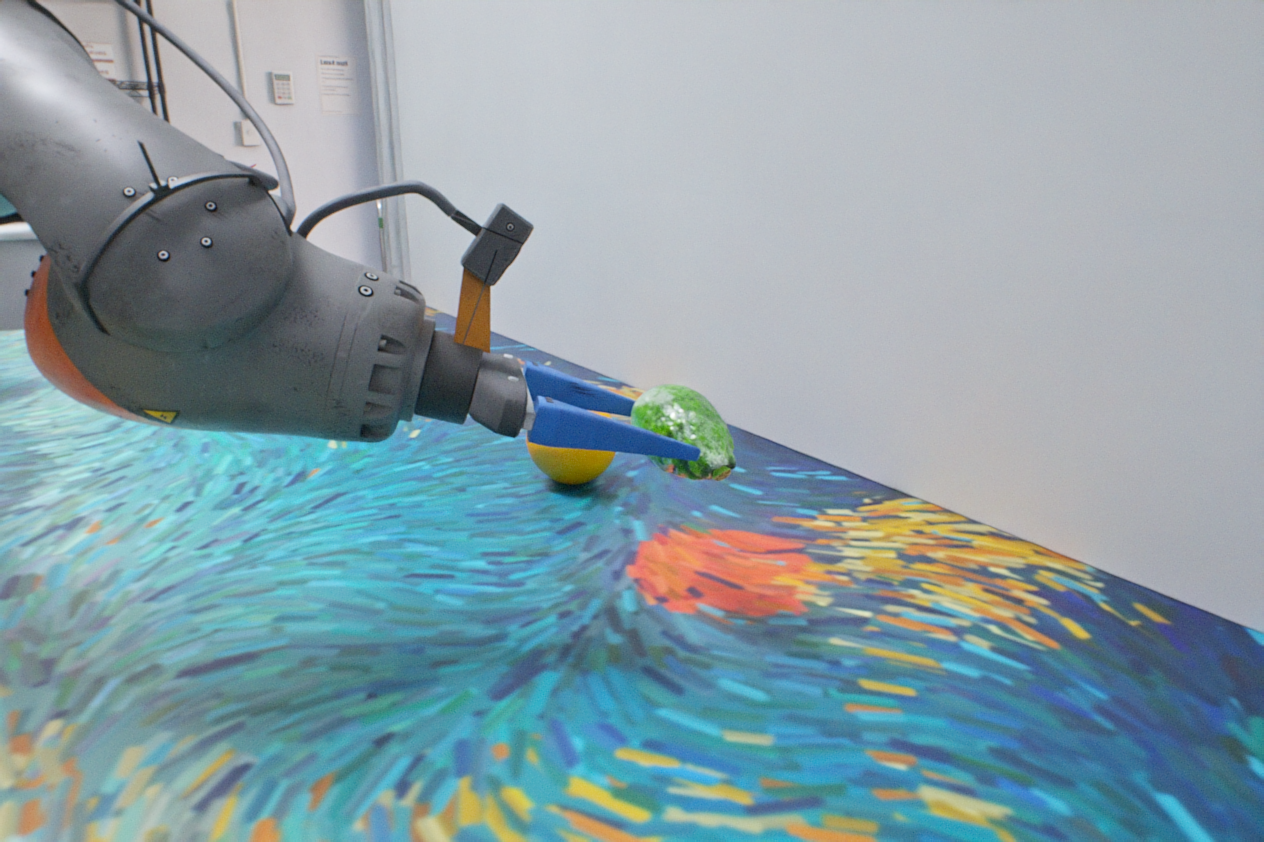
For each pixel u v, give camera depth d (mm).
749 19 833
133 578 605
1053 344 620
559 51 1152
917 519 705
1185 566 566
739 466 829
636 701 466
